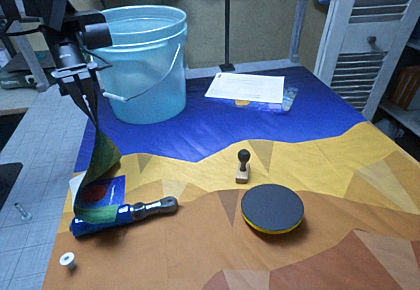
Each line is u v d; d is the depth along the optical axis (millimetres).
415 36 1456
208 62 1908
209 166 692
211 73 1125
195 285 464
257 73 1109
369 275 466
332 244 513
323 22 1601
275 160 700
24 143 795
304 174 658
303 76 1075
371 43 1113
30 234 555
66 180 671
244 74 1104
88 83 503
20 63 1276
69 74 480
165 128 828
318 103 912
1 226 573
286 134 784
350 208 576
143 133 812
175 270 485
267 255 501
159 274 481
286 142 756
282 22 1814
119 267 493
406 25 1100
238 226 552
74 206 549
